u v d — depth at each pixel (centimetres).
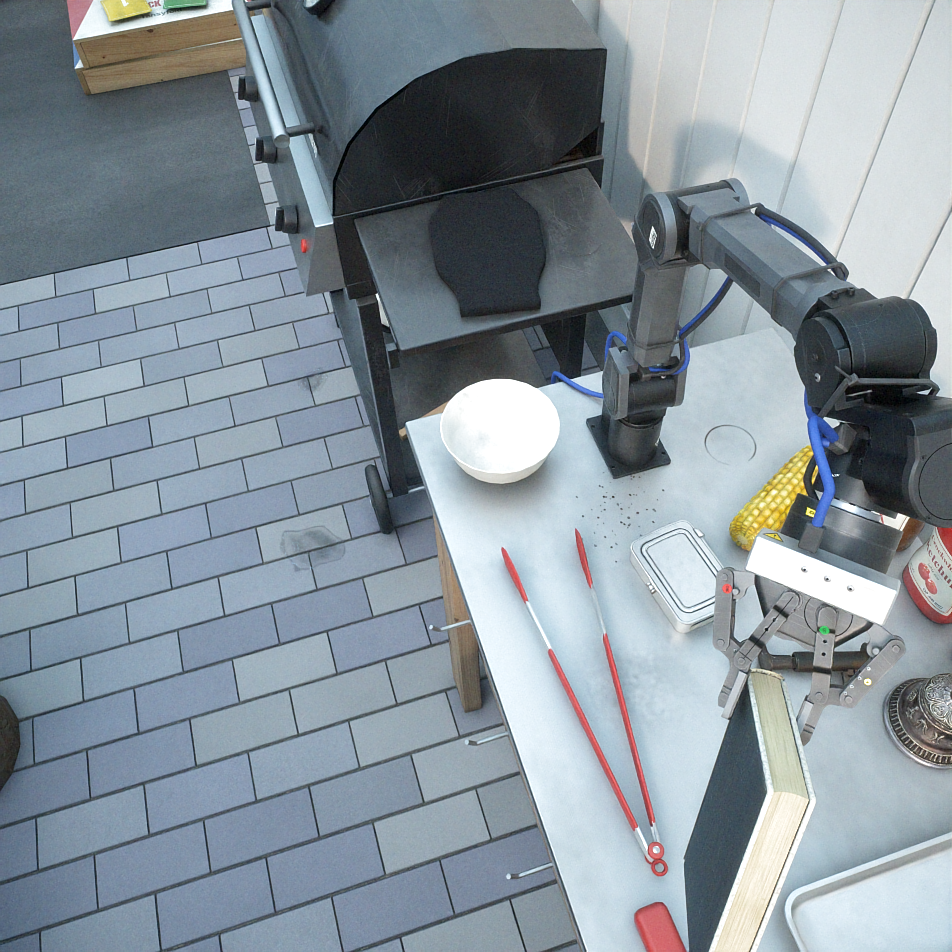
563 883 90.0
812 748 96.9
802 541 58.4
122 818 178.3
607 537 112.2
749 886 61.2
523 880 170.3
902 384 59.3
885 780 94.9
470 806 178.3
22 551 213.9
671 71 172.4
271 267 266.5
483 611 106.9
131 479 224.4
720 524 113.0
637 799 94.3
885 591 55.9
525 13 138.5
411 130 136.4
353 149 135.9
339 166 137.4
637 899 88.9
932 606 103.0
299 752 185.0
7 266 269.2
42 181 291.5
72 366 246.2
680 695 100.6
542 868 97.5
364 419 233.7
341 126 137.1
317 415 234.7
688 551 107.3
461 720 188.1
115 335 252.7
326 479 223.2
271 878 171.5
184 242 273.5
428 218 145.0
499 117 139.2
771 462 118.1
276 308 257.0
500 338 230.9
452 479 117.7
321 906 168.6
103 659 197.4
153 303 259.2
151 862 173.5
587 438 121.0
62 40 338.7
